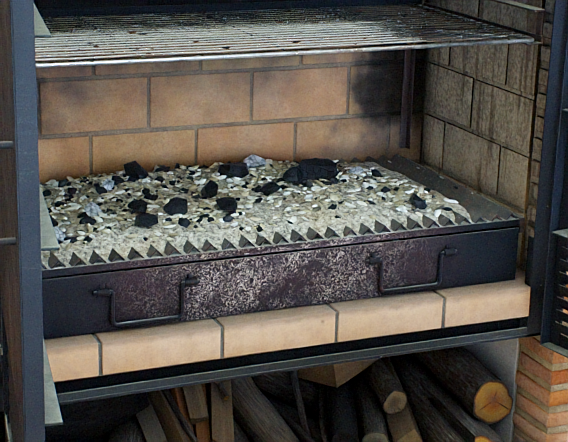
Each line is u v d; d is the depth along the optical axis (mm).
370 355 2539
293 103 2919
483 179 2844
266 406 2753
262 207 2551
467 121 2882
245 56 2309
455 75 2910
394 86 3004
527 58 2657
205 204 2557
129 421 2662
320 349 2524
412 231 2549
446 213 2620
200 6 2738
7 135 1745
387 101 3007
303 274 2484
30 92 1582
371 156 3031
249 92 2873
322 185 2679
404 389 2957
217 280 2419
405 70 2999
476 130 2852
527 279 2647
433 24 2654
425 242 2567
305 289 2494
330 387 2875
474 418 2843
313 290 2501
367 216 2565
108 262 2331
